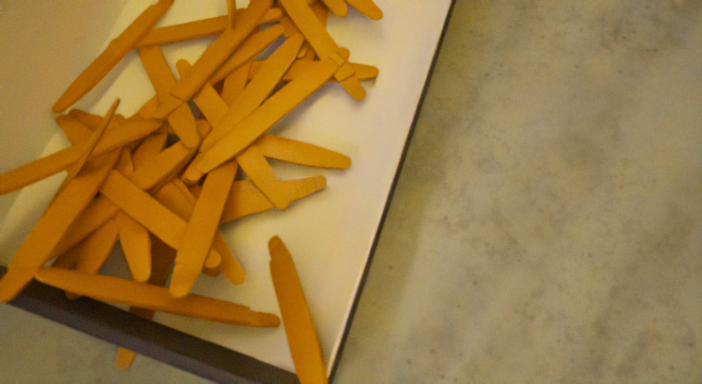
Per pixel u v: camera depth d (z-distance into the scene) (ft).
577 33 1.096
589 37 1.092
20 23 0.883
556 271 0.933
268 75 1.011
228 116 0.971
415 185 0.993
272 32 1.061
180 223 0.836
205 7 1.136
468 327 0.905
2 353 0.911
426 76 0.798
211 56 1.011
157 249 0.942
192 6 1.138
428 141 1.022
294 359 0.697
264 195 0.945
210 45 1.103
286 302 0.792
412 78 1.063
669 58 1.070
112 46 1.065
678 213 0.962
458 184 0.992
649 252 0.939
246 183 0.960
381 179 0.993
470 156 1.010
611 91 1.048
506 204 0.976
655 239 0.947
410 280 0.935
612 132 1.019
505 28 1.104
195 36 1.067
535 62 1.075
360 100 1.007
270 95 1.059
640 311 0.906
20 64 0.909
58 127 1.047
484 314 0.912
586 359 0.882
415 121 0.931
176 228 0.831
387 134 1.023
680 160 0.996
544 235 0.955
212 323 0.912
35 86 0.958
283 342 0.899
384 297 0.926
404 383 0.878
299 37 1.049
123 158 0.934
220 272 0.859
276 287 0.837
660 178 0.985
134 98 1.065
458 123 1.034
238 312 0.860
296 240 0.958
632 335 0.893
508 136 1.022
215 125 0.974
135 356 0.903
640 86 1.050
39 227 0.767
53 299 0.731
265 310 0.917
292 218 0.972
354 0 1.058
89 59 1.079
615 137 1.015
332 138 1.023
